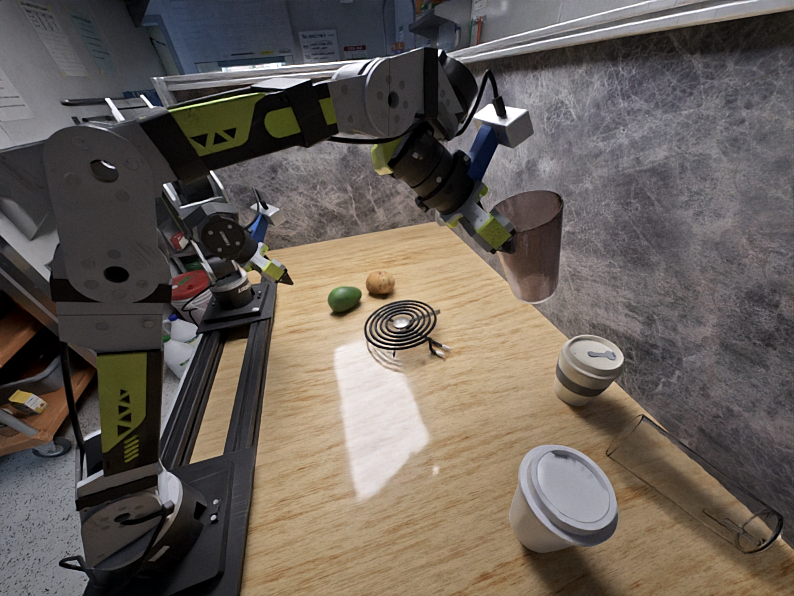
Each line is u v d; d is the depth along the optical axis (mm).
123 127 153
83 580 967
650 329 458
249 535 396
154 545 297
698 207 364
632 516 382
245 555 379
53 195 147
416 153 273
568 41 455
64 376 245
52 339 1645
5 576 987
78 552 1031
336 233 1145
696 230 371
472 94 284
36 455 1273
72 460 1310
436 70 240
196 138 171
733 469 387
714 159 338
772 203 301
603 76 442
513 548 365
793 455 326
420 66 233
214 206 404
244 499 391
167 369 1724
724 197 337
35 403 1275
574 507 268
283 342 701
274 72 781
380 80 219
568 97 509
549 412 508
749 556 341
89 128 144
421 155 276
